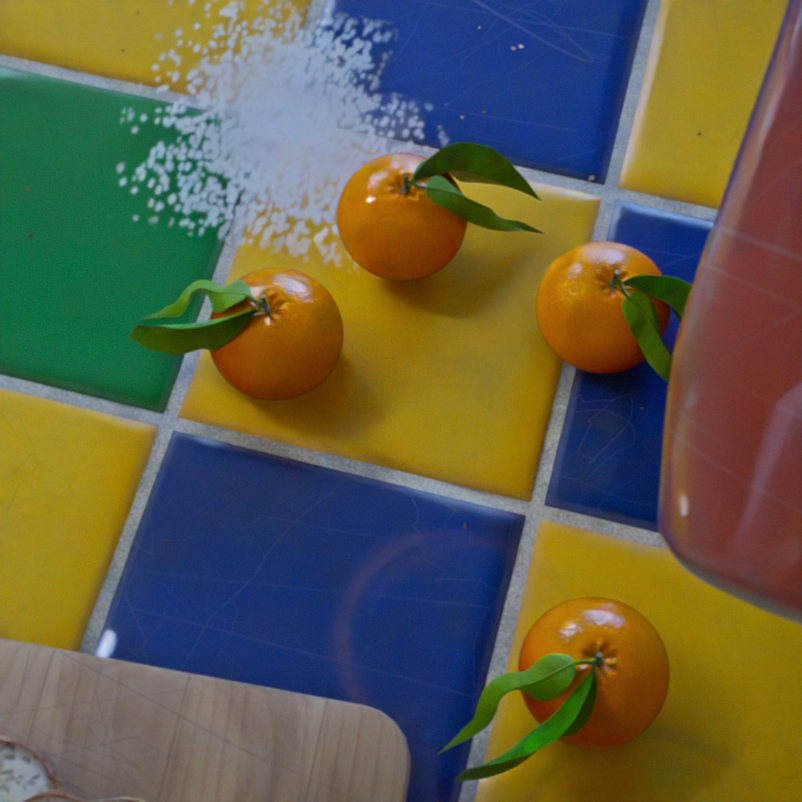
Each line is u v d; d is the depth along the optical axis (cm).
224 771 42.9
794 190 13.4
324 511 48.5
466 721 45.6
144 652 46.5
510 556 47.9
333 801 42.6
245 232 53.1
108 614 47.1
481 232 53.0
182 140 54.7
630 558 47.9
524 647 43.9
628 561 47.8
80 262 52.5
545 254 52.7
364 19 57.1
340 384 50.5
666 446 15.3
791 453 12.8
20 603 47.1
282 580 47.5
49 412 50.0
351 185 49.8
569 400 50.4
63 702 43.8
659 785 44.8
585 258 48.2
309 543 48.0
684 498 14.4
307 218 53.3
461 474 49.1
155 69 56.0
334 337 48.0
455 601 47.2
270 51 56.4
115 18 57.1
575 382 50.6
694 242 52.9
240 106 55.2
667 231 53.1
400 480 49.2
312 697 43.9
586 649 42.5
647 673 42.5
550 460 49.5
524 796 44.6
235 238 53.1
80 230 53.0
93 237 52.9
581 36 56.8
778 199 13.6
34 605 47.1
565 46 56.6
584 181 54.2
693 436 14.3
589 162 54.4
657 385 50.5
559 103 55.5
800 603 12.9
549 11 57.3
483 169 50.4
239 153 54.5
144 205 53.5
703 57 56.4
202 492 48.8
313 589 47.4
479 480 49.0
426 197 49.0
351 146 54.6
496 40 56.7
